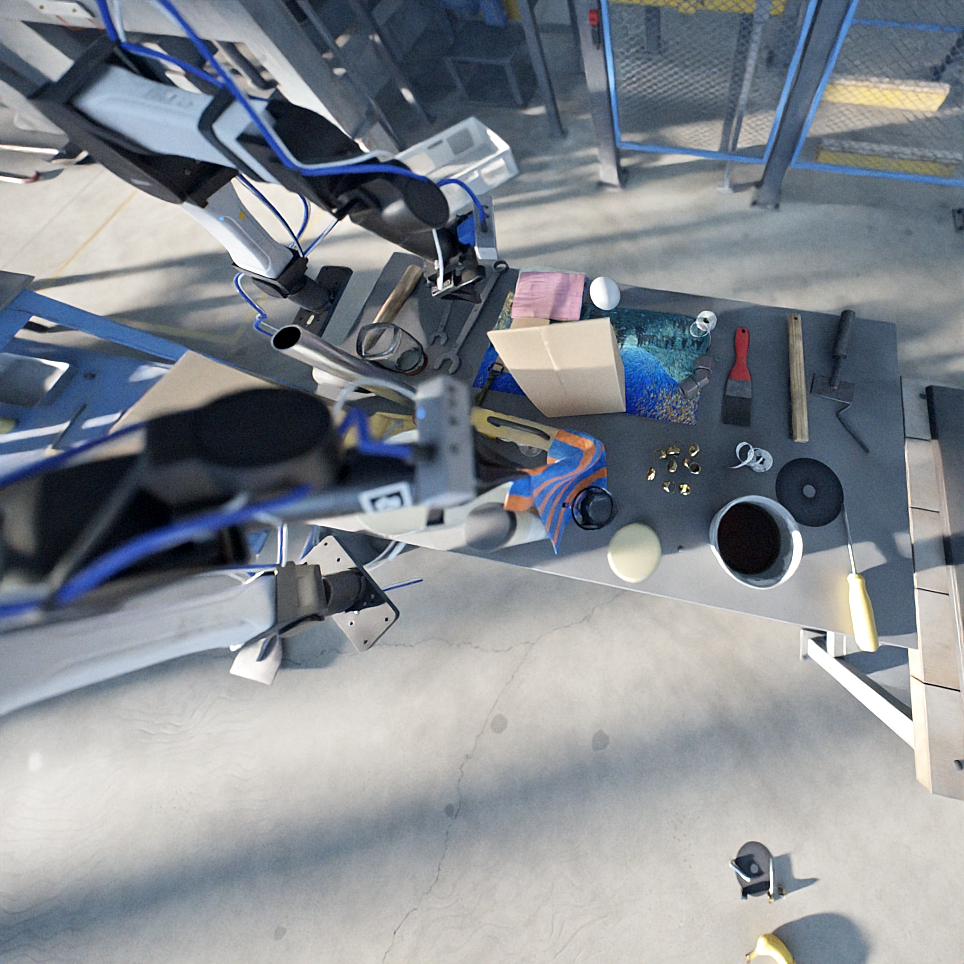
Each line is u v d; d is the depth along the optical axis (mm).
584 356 460
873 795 1092
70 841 1077
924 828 1064
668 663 1218
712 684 1196
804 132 1559
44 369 1443
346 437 574
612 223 1930
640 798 1096
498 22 2188
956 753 650
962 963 968
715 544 473
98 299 1792
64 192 2066
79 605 169
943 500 793
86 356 1466
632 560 390
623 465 627
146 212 2002
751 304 743
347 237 1918
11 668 256
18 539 166
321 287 726
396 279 778
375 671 1220
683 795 1097
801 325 724
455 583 1314
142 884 1042
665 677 1204
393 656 1235
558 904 1017
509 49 2119
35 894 1037
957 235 1871
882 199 1968
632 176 2056
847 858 1043
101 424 1359
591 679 1205
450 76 2417
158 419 165
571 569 569
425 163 2116
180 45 1866
